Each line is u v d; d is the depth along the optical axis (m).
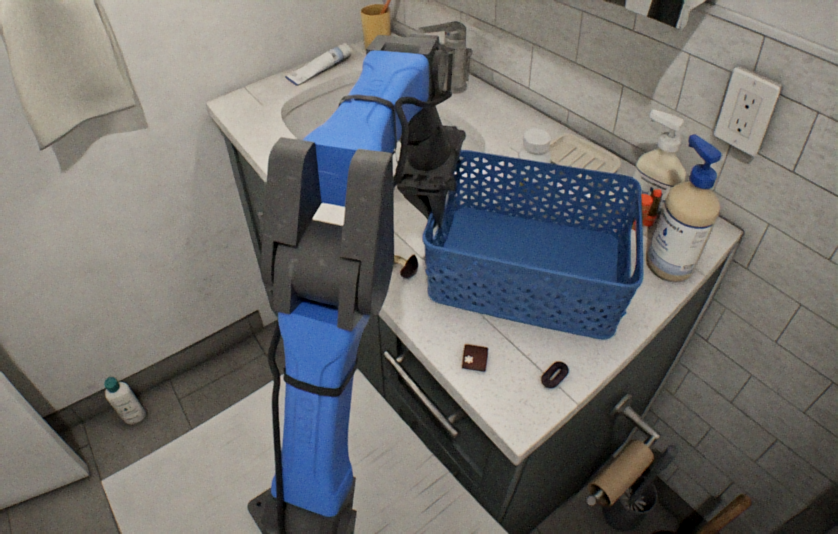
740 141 0.684
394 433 0.629
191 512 0.566
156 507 0.572
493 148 0.984
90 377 1.426
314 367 0.410
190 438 0.647
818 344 0.661
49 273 1.223
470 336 0.676
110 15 1.059
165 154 1.263
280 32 1.290
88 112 1.052
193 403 1.512
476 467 0.719
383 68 0.521
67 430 1.449
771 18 0.609
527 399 0.592
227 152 1.356
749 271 0.744
